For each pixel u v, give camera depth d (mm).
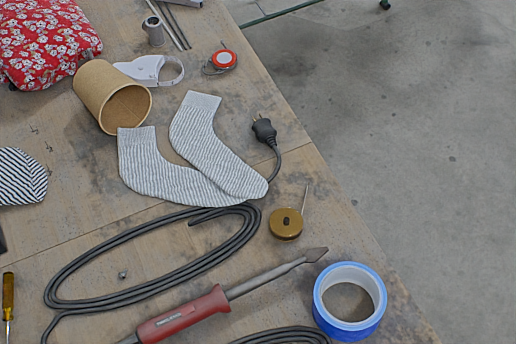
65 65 1065
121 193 956
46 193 957
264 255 896
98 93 959
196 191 951
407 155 2072
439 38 2363
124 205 944
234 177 961
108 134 1018
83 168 982
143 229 914
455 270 1845
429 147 2088
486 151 2077
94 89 967
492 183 2008
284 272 851
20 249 906
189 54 1113
